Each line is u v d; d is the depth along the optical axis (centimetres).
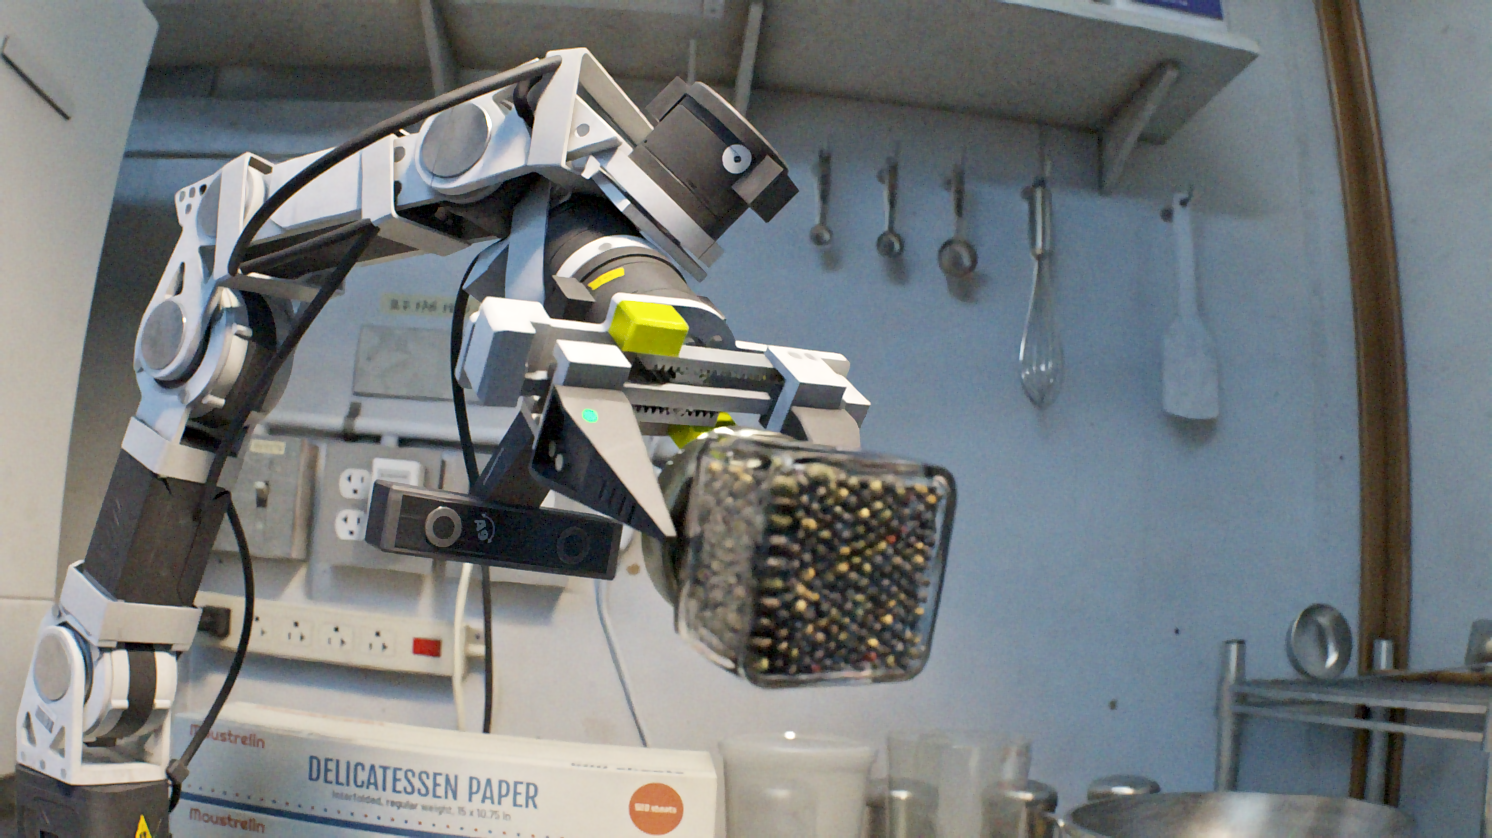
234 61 107.2
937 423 111.1
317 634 96.7
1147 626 110.3
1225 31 96.7
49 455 73.4
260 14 97.5
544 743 80.9
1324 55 125.8
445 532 47.6
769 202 46.0
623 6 94.3
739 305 110.7
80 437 99.6
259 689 98.2
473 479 56.4
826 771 103.9
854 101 116.2
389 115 108.3
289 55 106.7
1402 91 115.0
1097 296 115.8
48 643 49.6
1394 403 114.7
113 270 103.0
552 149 44.6
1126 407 114.0
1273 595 112.6
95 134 75.5
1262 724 110.0
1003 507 110.5
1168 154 120.1
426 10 94.9
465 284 49.5
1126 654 109.5
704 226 45.9
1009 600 108.9
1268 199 121.0
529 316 36.2
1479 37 99.1
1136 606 110.5
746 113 114.4
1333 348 118.8
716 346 42.2
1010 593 109.1
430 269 107.5
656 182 44.8
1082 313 115.2
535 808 69.6
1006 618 108.6
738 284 111.1
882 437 110.2
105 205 79.3
